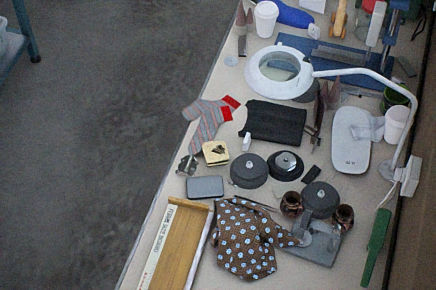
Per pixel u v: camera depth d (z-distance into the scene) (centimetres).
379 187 215.5
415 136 222.9
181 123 333.1
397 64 247.8
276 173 216.8
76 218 300.6
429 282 152.5
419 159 187.6
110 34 370.3
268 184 216.1
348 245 203.0
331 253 199.6
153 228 206.3
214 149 218.1
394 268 190.2
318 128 228.7
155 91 345.6
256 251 196.7
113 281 282.5
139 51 362.6
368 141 224.4
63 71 353.7
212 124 230.1
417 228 164.1
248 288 194.6
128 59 359.0
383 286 195.2
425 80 236.4
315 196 208.2
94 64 356.8
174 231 204.1
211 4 385.1
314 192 209.1
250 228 199.4
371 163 221.1
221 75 244.3
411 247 166.3
